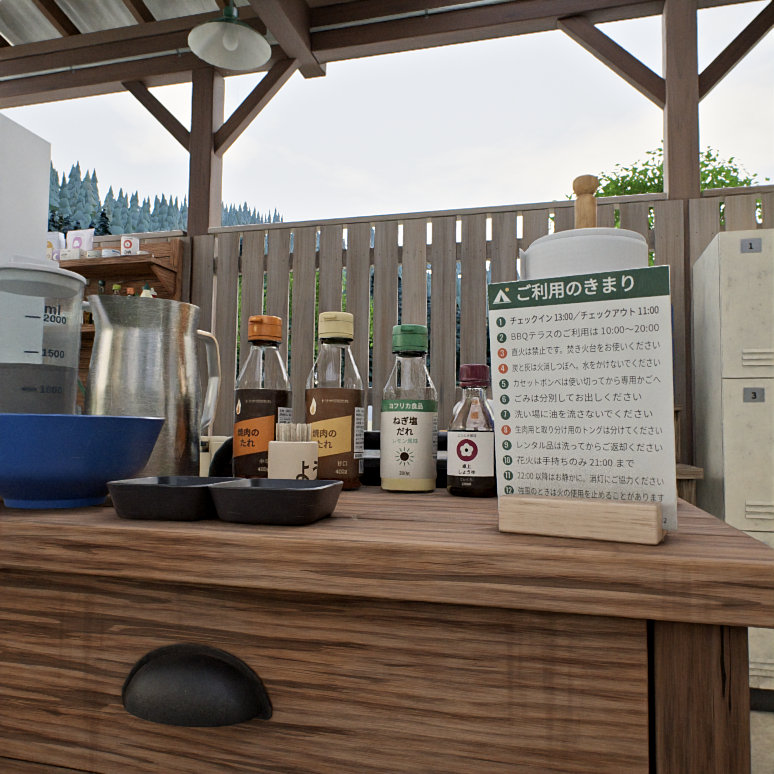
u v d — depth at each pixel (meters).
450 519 0.449
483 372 0.626
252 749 0.392
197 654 0.402
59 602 0.434
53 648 0.433
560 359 0.388
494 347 0.407
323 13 3.013
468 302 2.728
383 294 2.826
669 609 0.312
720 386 2.075
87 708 0.423
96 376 0.667
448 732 0.363
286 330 2.933
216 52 2.497
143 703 0.385
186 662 0.394
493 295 0.404
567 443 0.390
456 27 2.844
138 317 0.667
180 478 0.499
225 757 0.396
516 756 0.353
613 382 0.374
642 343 0.365
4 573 0.447
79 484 0.477
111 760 0.416
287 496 0.401
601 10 2.698
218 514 0.418
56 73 3.387
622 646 0.343
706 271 2.271
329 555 0.357
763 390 2.023
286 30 2.855
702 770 0.330
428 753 0.365
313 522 0.425
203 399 3.019
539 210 2.676
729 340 2.058
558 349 0.388
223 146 3.150
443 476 0.719
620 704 0.341
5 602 0.445
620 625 0.344
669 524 0.367
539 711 0.352
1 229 2.076
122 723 0.416
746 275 2.057
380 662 0.376
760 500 2.007
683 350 2.502
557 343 0.388
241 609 0.400
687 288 2.530
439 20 2.866
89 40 3.340
